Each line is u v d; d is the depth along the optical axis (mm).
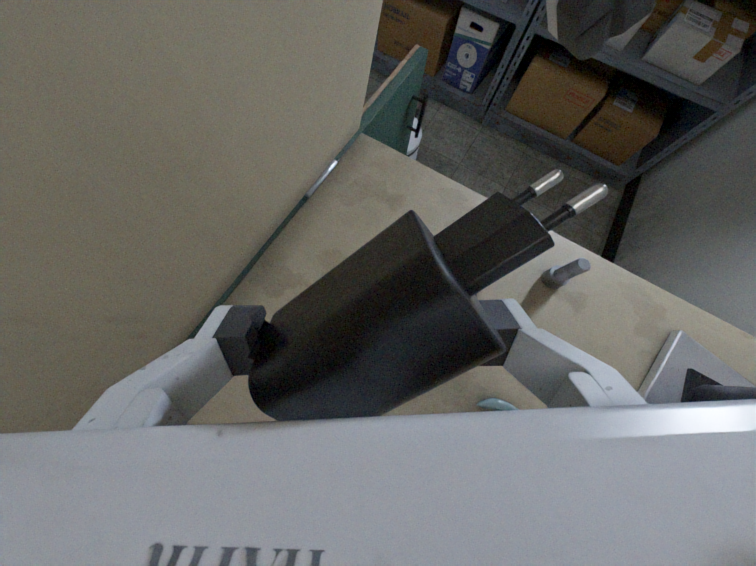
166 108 154
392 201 440
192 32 143
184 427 51
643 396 354
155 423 61
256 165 265
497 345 67
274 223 387
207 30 149
